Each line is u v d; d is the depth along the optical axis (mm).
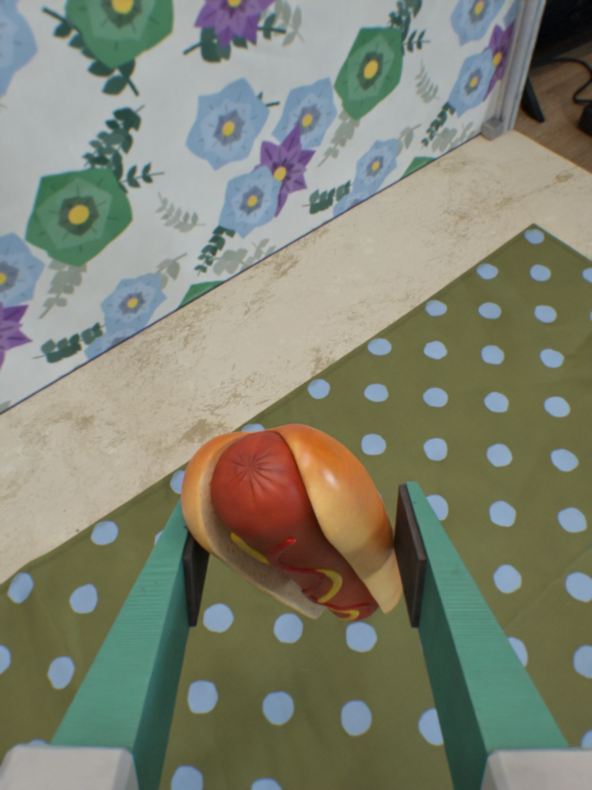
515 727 105
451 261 638
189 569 149
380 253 651
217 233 587
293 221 645
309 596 197
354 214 688
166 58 441
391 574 195
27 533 497
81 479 522
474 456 510
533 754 96
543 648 424
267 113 531
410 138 676
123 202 498
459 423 529
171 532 155
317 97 554
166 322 615
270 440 135
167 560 145
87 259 513
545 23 1121
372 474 507
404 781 385
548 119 1185
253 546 145
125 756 96
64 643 442
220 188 553
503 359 564
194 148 507
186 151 504
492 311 596
